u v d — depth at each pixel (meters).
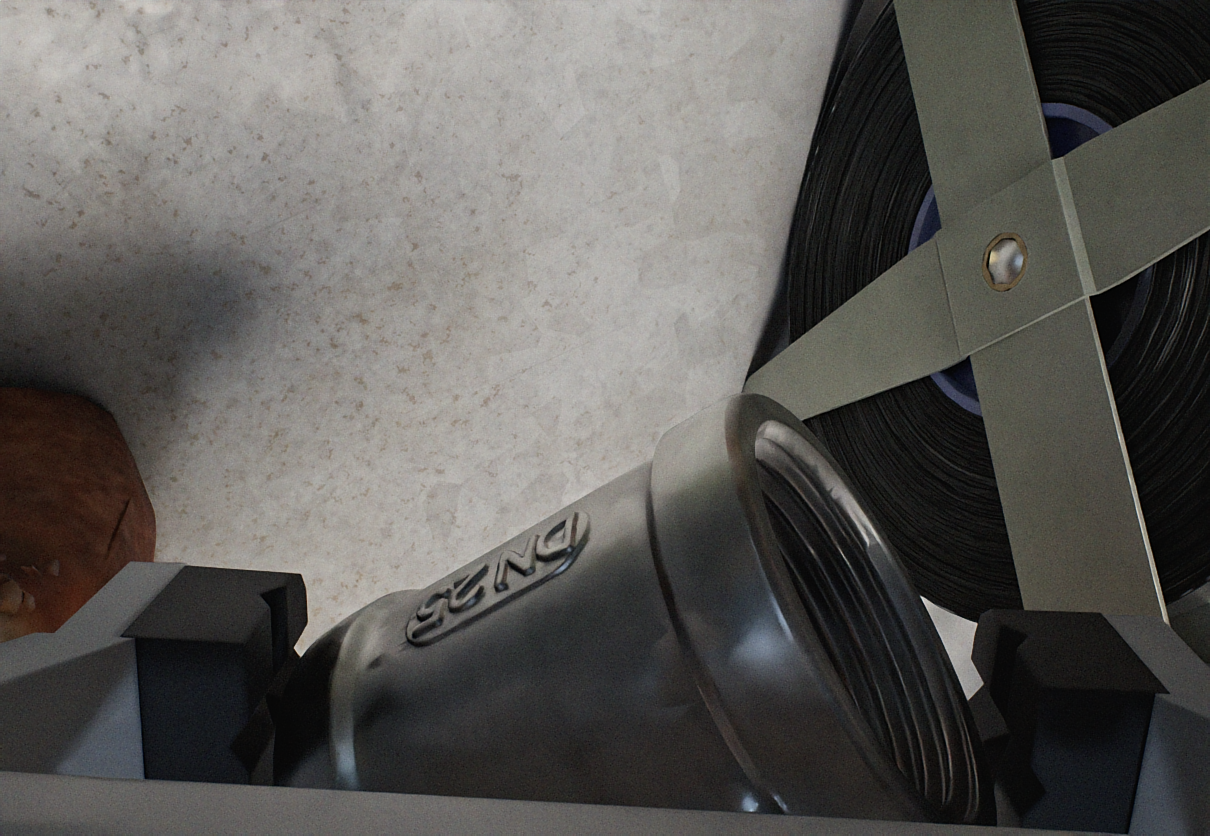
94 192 0.214
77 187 0.213
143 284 0.223
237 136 0.222
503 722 0.088
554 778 0.085
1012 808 0.096
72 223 0.214
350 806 0.058
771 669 0.078
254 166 0.225
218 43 0.214
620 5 0.246
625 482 0.095
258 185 0.226
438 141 0.239
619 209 0.262
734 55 0.261
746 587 0.079
